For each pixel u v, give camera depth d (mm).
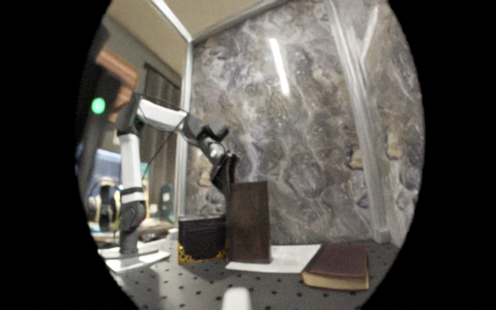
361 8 437
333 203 571
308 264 341
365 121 548
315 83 690
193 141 889
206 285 336
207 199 779
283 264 424
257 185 491
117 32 1489
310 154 639
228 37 954
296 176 643
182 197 822
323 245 440
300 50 750
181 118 560
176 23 915
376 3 337
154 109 557
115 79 134
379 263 316
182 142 869
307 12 779
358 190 546
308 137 656
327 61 688
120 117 504
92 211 727
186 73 974
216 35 1000
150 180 1676
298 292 288
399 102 331
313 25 751
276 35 822
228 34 959
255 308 254
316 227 576
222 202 744
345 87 636
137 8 1412
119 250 434
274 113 736
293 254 488
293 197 630
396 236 373
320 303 243
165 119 557
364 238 505
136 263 397
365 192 535
